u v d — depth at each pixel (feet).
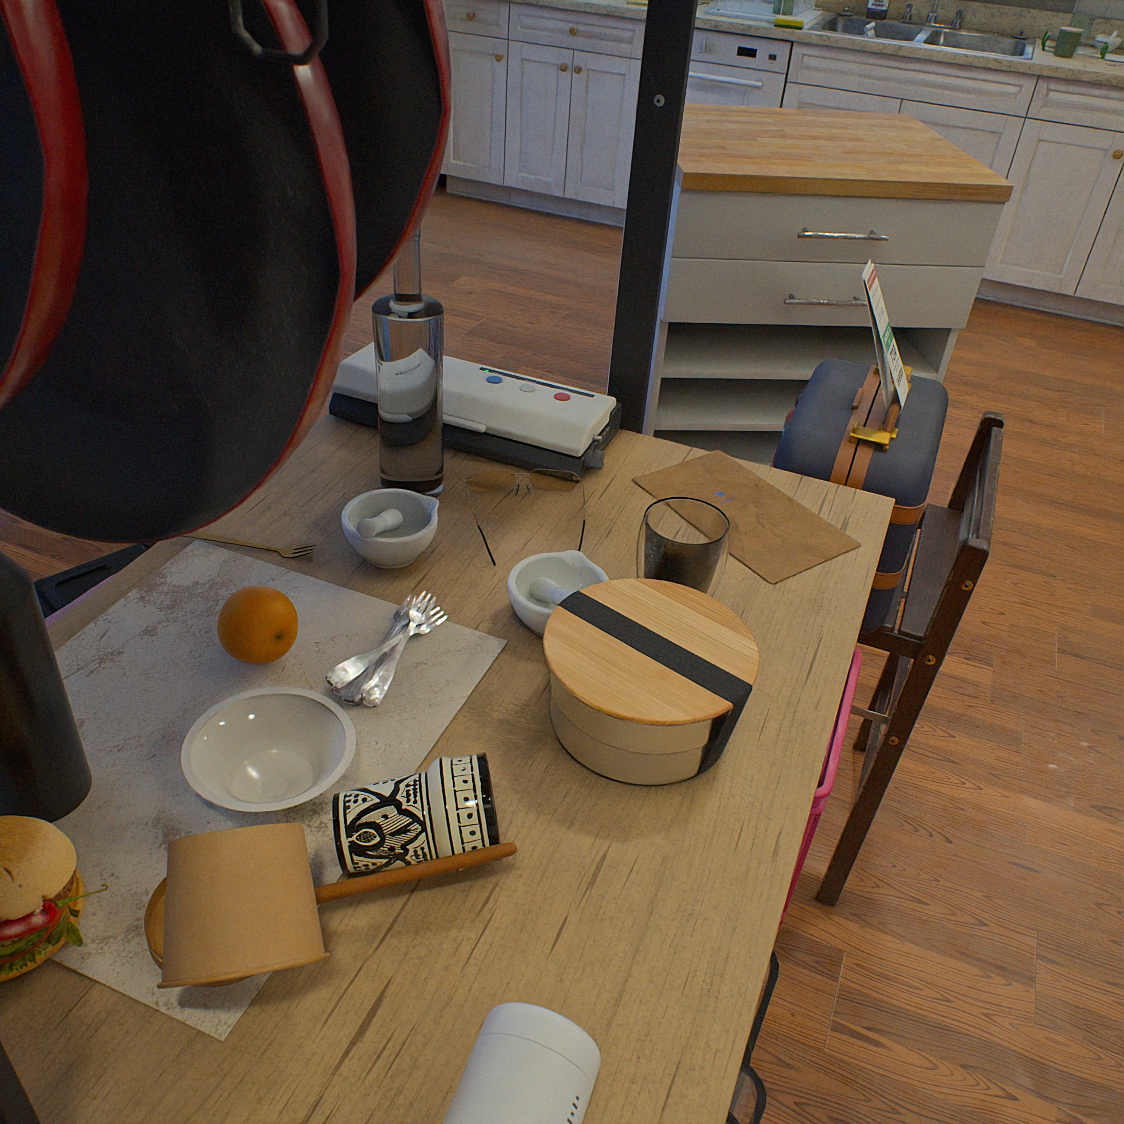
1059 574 8.910
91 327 1.744
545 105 14.794
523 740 2.894
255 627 2.915
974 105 12.743
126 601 3.257
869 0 13.993
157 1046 2.130
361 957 2.323
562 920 2.434
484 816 2.380
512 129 15.168
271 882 2.018
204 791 2.455
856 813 5.548
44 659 2.347
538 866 2.554
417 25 1.714
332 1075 2.106
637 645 2.782
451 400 4.086
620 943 2.395
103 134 1.574
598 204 15.553
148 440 1.790
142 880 2.441
